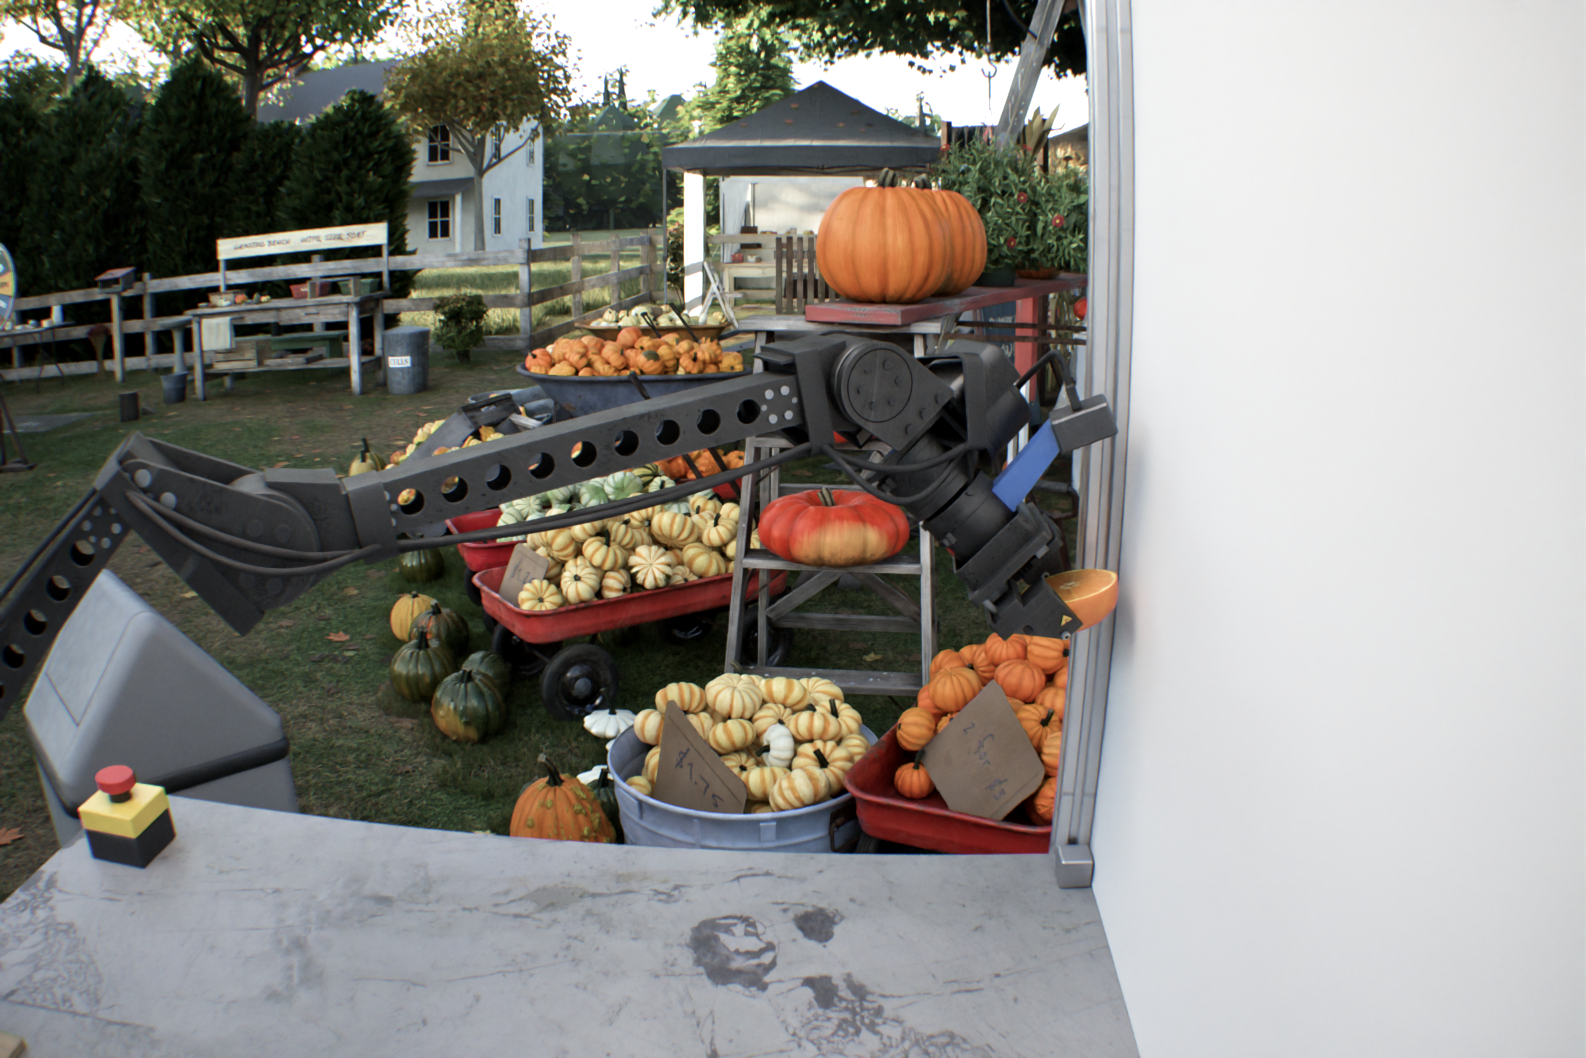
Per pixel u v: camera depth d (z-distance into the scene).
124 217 12.047
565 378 4.698
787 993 0.807
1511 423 0.302
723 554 3.521
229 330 8.959
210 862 0.928
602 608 3.086
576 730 3.043
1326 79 0.431
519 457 0.682
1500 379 0.308
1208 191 0.629
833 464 6.321
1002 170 3.499
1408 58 0.349
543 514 3.710
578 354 4.790
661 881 0.958
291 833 0.995
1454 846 0.326
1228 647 0.605
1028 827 1.906
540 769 2.841
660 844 2.185
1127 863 0.815
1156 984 0.697
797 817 2.128
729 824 2.110
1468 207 0.320
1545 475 0.282
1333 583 0.456
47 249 12.227
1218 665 0.622
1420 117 0.347
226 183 12.136
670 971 0.831
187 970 0.766
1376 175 0.393
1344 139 0.421
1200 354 0.664
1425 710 0.360
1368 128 0.395
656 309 7.825
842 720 2.363
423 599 3.681
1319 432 0.473
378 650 3.628
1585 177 0.245
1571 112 0.247
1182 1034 0.622
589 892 0.936
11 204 12.121
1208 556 0.649
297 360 9.258
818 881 0.961
